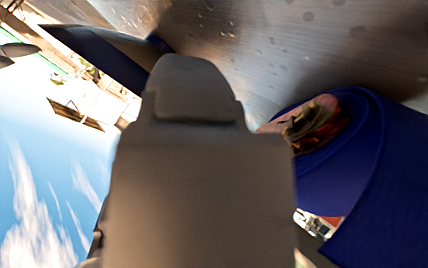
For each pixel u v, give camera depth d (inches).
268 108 6.76
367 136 2.21
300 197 2.99
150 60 6.03
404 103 2.85
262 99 6.35
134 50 5.74
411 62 2.25
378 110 2.33
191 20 4.66
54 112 253.41
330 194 2.60
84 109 272.85
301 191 2.86
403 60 2.29
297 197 3.06
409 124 1.97
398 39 2.12
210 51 5.57
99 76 314.04
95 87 273.65
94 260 2.53
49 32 4.64
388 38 2.18
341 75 3.15
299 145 2.87
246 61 4.74
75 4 173.83
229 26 3.89
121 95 307.23
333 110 2.53
